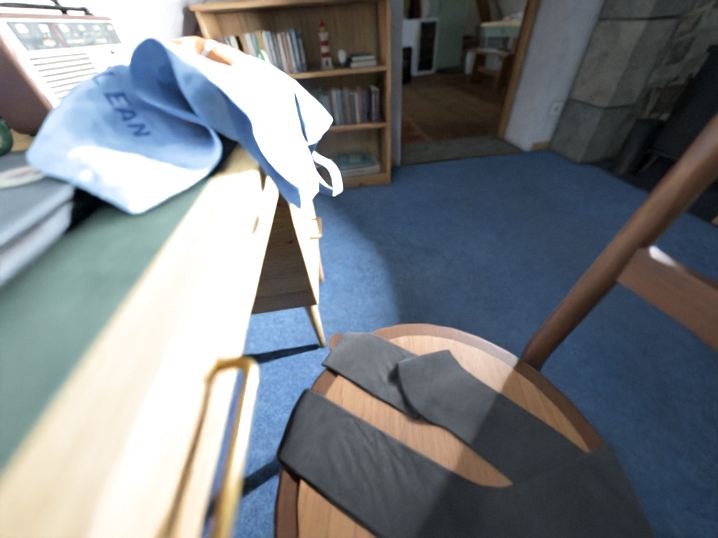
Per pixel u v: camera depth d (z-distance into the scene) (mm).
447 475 299
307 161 307
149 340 122
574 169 1836
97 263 165
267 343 957
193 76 249
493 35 3882
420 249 1297
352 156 1845
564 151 1977
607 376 802
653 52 1481
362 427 340
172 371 112
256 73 352
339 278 1181
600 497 276
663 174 1698
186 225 194
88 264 165
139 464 90
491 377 380
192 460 152
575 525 263
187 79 254
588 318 955
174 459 105
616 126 1737
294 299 717
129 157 230
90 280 153
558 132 2006
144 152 248
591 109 1730
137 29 947
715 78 1355
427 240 1346
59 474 85
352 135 1836
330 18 1430
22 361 116
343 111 1544
